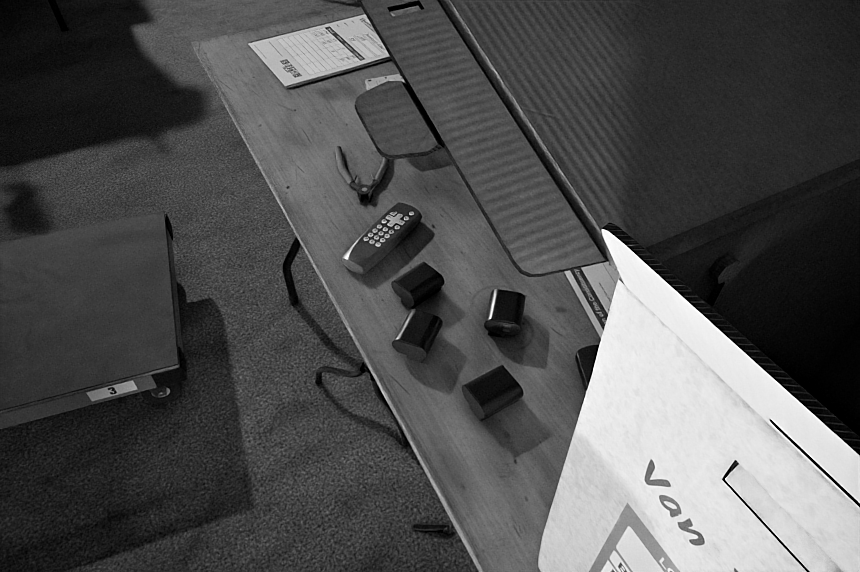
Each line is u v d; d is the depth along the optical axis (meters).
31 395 1.446
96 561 1.390
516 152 0.356
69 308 1.625
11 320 1.599
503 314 0.825
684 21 0.426
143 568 1.379
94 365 1.502
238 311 1.881
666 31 0.419
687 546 0.376
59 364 1.505
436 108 0.360
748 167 0.378
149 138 2.502
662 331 0.326
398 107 0.356
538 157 0.357
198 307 1.893
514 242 0.329
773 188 0.374
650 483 0.388
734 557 0.340
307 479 1.515
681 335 0.304
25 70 2.864
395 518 1.449
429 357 0.819
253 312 1.878
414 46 0.378
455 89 0.369
